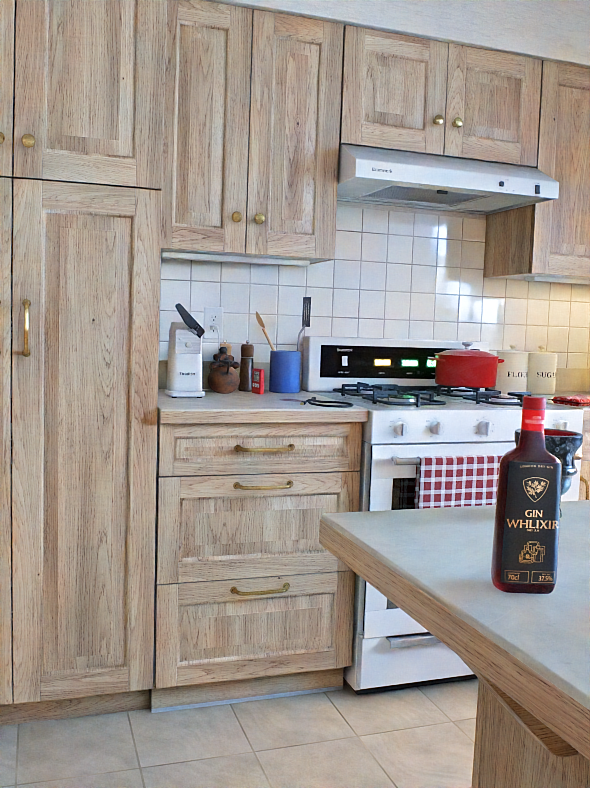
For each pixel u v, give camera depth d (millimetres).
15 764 1916
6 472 1955
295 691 2347
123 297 2013
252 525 2183
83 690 2072
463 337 3028
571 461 948
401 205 2875
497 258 2937
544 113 2686
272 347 2649
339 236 2822
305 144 2421
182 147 2304
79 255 1964
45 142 1915
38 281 1937
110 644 2085
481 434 2339
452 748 2068
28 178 1915
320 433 2222
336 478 2252
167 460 2086
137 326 2027
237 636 2201
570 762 853
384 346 2836
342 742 2083
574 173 2751
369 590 2260
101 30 1927
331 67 2422
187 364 2359
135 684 2117
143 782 1864
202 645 2170
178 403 2185
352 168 2365
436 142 2563
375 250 2873
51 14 1892
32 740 2031
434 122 2551
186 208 2322
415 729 2164
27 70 1880
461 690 2412
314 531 2247
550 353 2973
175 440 2092
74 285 1967
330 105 2433
